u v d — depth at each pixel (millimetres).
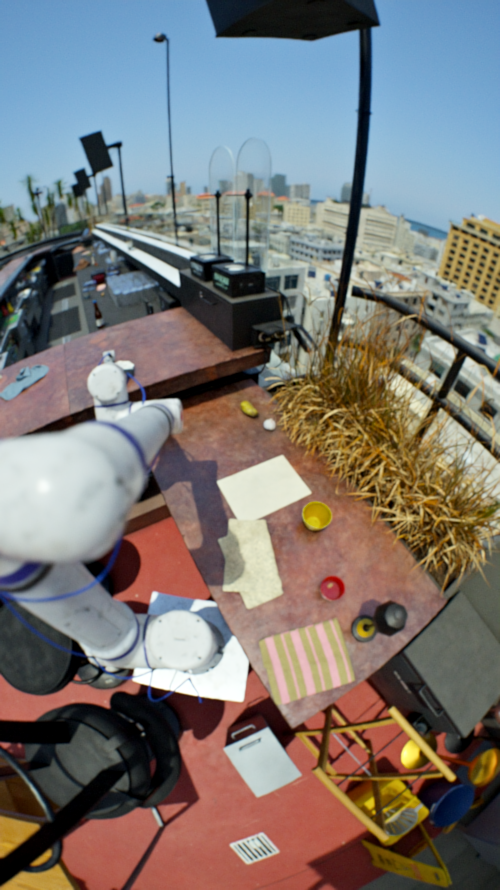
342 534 980
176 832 632
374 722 661
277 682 665
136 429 444
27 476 212
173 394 1453
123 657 553
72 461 231
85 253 4771
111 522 250
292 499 1079
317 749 1011
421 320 896
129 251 2704
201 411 1396
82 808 214
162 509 1893
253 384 1535
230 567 903
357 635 736
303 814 719
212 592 856
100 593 474
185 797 814
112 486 254
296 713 603
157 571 1742
